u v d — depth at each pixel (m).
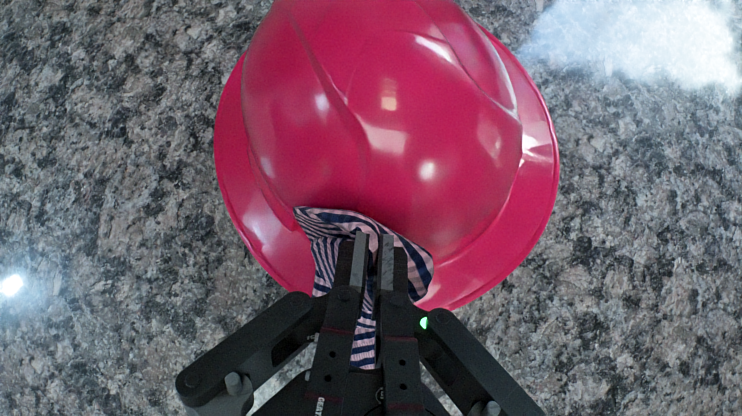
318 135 0.238
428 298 0.325
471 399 0.148
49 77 0.404
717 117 0.384
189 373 0.131
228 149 0.368
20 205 0.383
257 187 0.352
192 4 0.411
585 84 0.390
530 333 0.357
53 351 0.361
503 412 0.134
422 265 0.218
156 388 0.356
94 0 0.416
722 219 0.368
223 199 0.362
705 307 0.356
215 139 0.375
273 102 0.252
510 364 0.354
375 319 0.186
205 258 0.372
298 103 0.240
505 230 0.329
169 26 0.408
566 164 0.379
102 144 0.390
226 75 0.398
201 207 0.379
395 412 0.123
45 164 0.389
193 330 0.363
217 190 0.381
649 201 0.372
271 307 0.159
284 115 0.248
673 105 0.386
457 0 0.406
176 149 0.388
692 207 0.371
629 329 0.356
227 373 0.135
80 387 0.356
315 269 0.325
